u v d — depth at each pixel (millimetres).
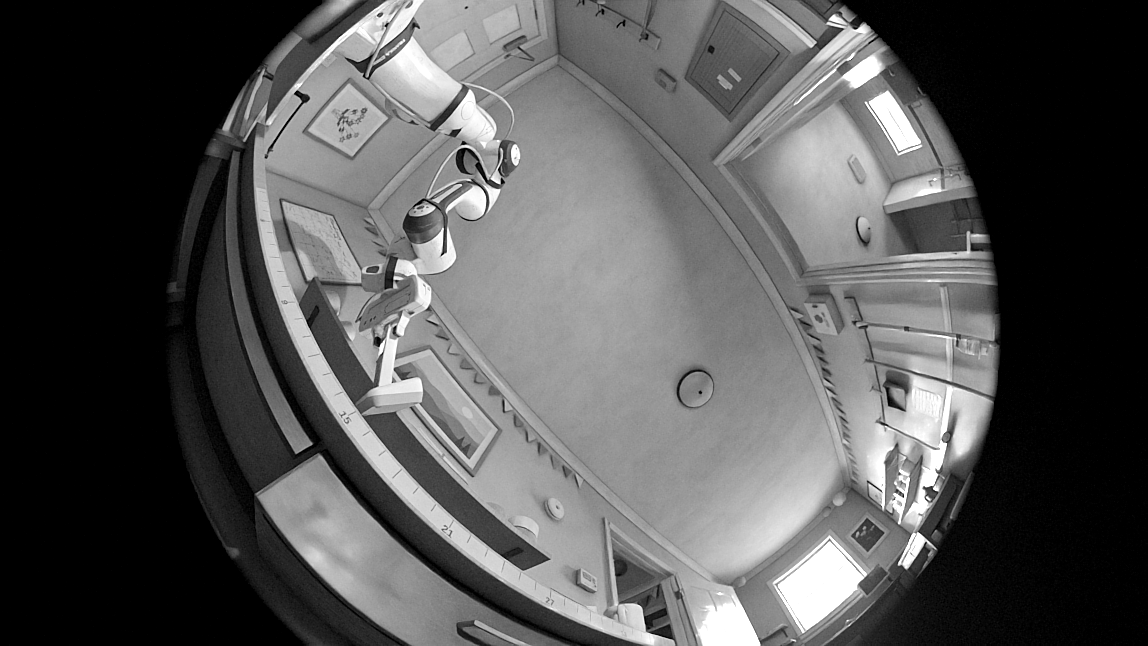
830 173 1694
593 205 1764
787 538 2109
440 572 189
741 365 1879
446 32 832
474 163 702
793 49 425
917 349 690
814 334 1612
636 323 1847
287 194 802
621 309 1837
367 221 1591
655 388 1894
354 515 162
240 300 142
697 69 898
